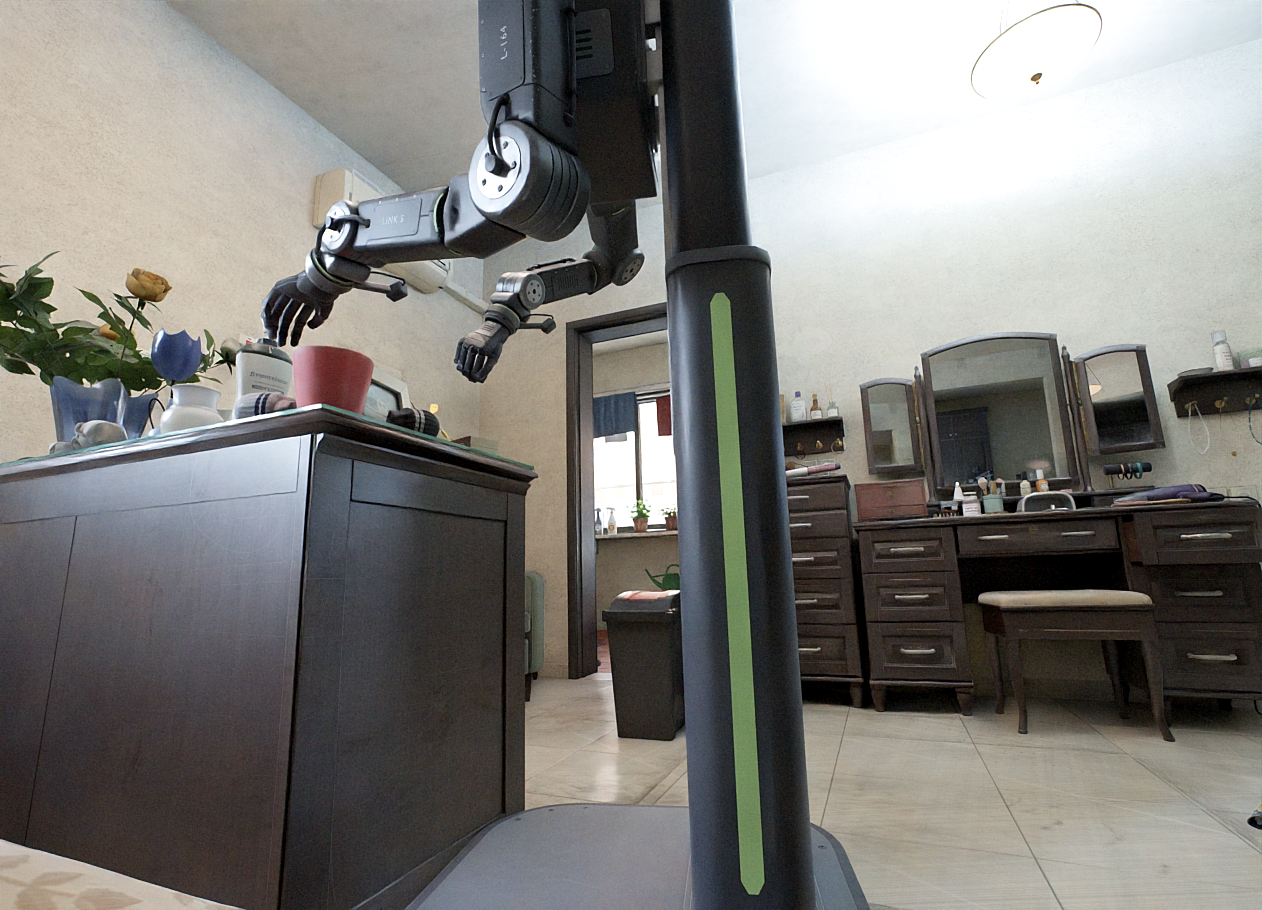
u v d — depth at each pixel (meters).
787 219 3.332
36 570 0.919
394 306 3.309
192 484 0.800
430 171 3.315
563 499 3.595
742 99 2.867
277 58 2.568
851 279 3.138
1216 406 2.445
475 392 3.934
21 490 0.974
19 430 1.783
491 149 0.551
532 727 2.286
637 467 5.828
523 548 1.126
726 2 0.672
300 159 2.812
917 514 2.434
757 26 2.480
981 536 2.317
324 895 0.672
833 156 3.279
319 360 0.793
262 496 0.742
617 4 0.650
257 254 2.561
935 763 1.717
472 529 0.998
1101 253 2.709
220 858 0.670
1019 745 1.864
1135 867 1.104
